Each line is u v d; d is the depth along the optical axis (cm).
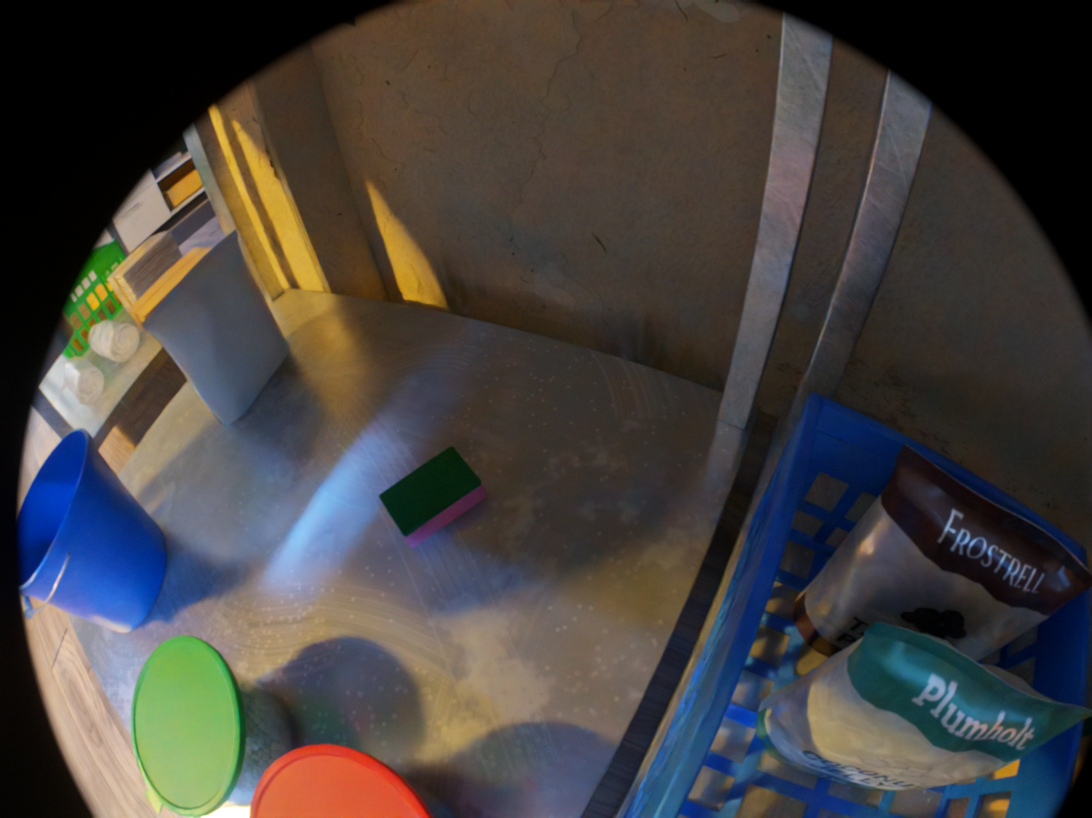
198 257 83.6
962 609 27.8
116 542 42.2
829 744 28.9
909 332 52.6
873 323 55.2
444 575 51.2
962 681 20.1
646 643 46.9
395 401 63.3
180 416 68.1
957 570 26.3
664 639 47.0
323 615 49.7
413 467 57.9
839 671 25.8
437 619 49.0
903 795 36.9
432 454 58.6
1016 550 23.4
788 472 31.6
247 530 55.4
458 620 48.9
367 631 48.7
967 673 19.8
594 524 53.0
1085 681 21.3
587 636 47.6
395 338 69.8
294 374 68.6
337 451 60.1
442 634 48.3
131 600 46.3
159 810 28.4
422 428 60.7
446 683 46.0
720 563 68.6
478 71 45.1
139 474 62.9
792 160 28.1
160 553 52.5
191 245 158.0
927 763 23.2
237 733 32.0
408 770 42.0
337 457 59.6
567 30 36.3
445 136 57.4
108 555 40.7
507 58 42.2
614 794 55.3
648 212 58.6
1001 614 25.5
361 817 29.5
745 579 33.9
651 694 60.9
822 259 51.8
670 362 82.0
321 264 77.2
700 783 40.3
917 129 19.4
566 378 63.1
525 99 48.1
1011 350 43.2
